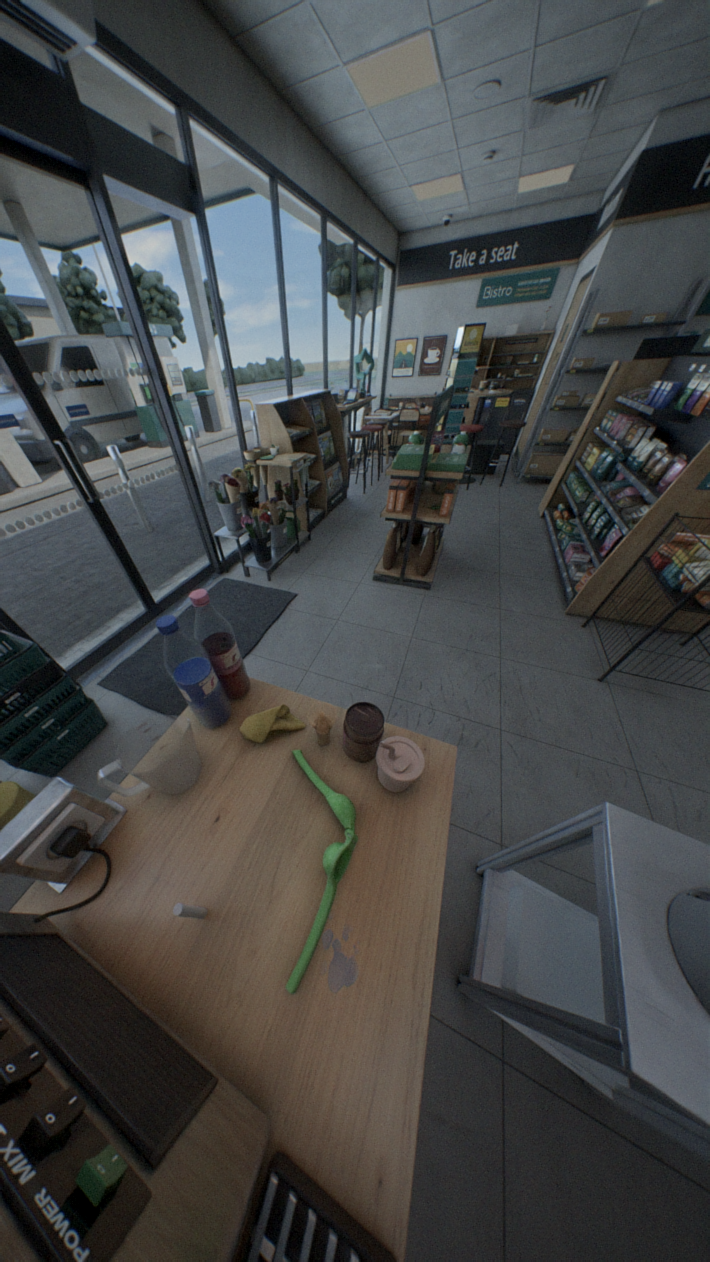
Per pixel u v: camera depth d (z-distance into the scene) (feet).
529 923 2.860
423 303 16.954
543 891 3.298
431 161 10.071
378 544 10.674
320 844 1.613
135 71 4.711
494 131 8.909
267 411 9.011
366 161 9.817
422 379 19.099
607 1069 2.450
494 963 2.908
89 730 5.382
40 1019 0.795
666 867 1.765
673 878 1.728
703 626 6.013
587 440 9.594
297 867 1.545
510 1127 2.549
